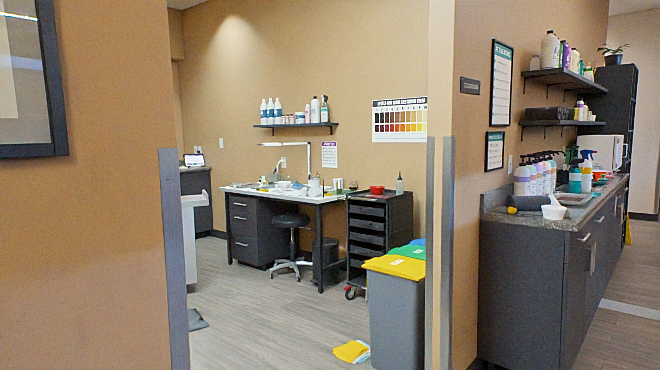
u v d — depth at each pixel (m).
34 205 0.629
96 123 0.686
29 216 0.625
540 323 1.995
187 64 5.263
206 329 2.792
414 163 3.320
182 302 0.828
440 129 1.823
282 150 4.303
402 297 2.112
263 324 2.845
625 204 4.364
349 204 3.167
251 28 4.410
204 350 2.524
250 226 3.882
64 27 0.644
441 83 1.798
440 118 1.818
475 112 1.991
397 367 2.193
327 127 3.873
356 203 3.206
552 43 2.445
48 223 0.644
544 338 1.991
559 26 3.186
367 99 3.548
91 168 0.684
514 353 2.091
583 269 2.239
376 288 2.214
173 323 0.816
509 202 2.145
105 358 0.724
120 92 0.712
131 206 0.738
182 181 4.901
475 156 2.031
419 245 2.583
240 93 4.647
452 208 1.850
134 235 0.746
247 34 4.462
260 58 4.370
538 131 2.937
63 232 0.660
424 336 2.166
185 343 0.840
